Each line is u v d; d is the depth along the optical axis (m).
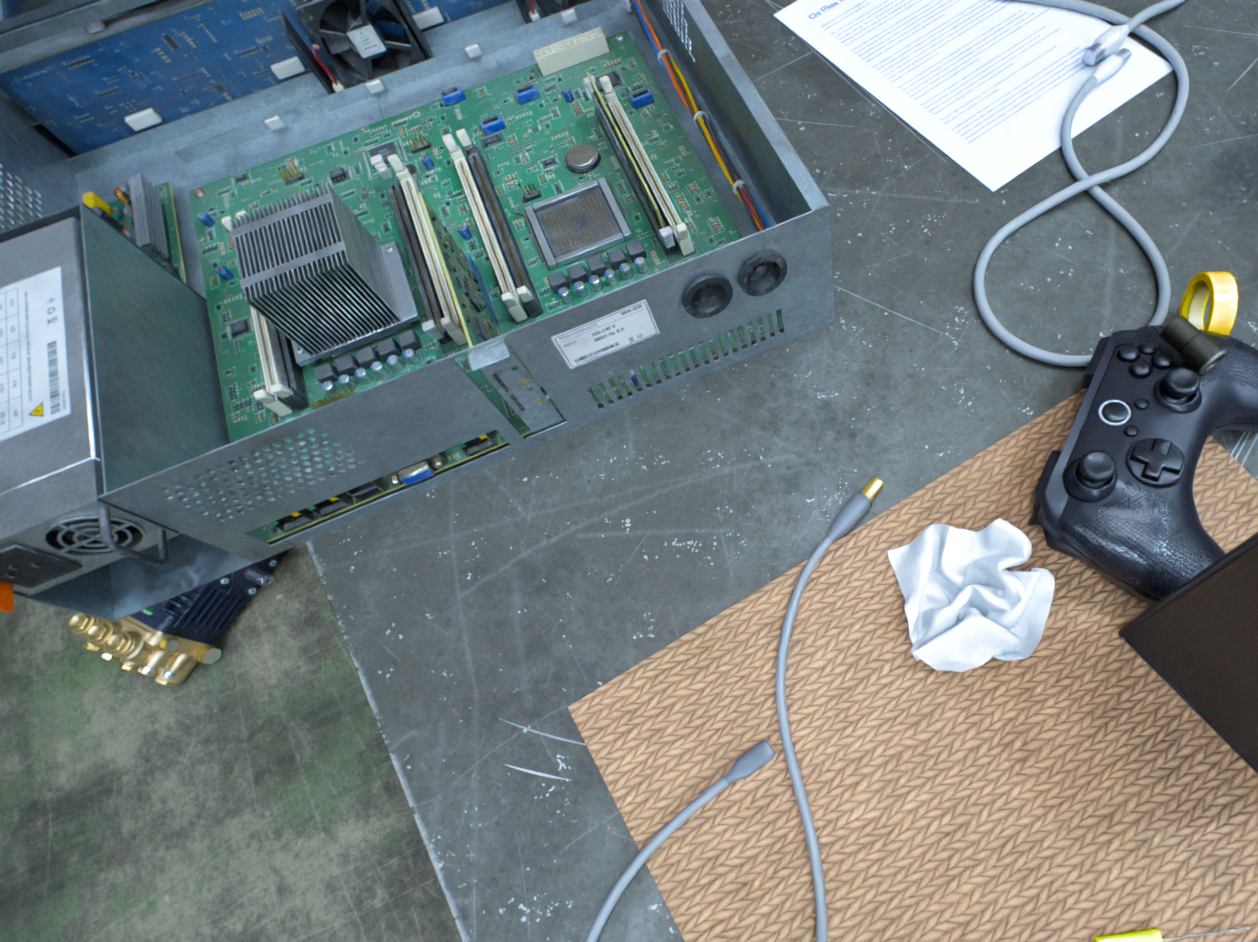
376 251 0.432
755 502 0.386
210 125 0.524
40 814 1.219
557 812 0.336
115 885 1.168
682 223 0.420
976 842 0.316
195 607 1.236
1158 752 0.325
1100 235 0.434
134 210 0.460
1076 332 0.411
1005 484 0.377
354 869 1.152
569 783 0.340
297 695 1.263
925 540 0.356
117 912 1.153
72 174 0.511
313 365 0.429
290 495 0.360
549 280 0.431
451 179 0.477
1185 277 0.419
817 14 0.523
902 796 0.325
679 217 0.451
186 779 1.223
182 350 0.412
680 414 0.409
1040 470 0.379
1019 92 0.481
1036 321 0.415
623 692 0.351
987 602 0.335
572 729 0.349
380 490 0.394
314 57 0.509
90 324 0.353
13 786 1.239
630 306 0.346
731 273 0.356
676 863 0.322
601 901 0.321
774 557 0.374
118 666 1.306
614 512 0.390
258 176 0.490
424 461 0.387
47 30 0.447
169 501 0.331
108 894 1.164
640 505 0.390
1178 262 0.423
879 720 0.338
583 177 0.469
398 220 0.455
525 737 0.349
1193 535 0.321
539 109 0.495
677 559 0.377
